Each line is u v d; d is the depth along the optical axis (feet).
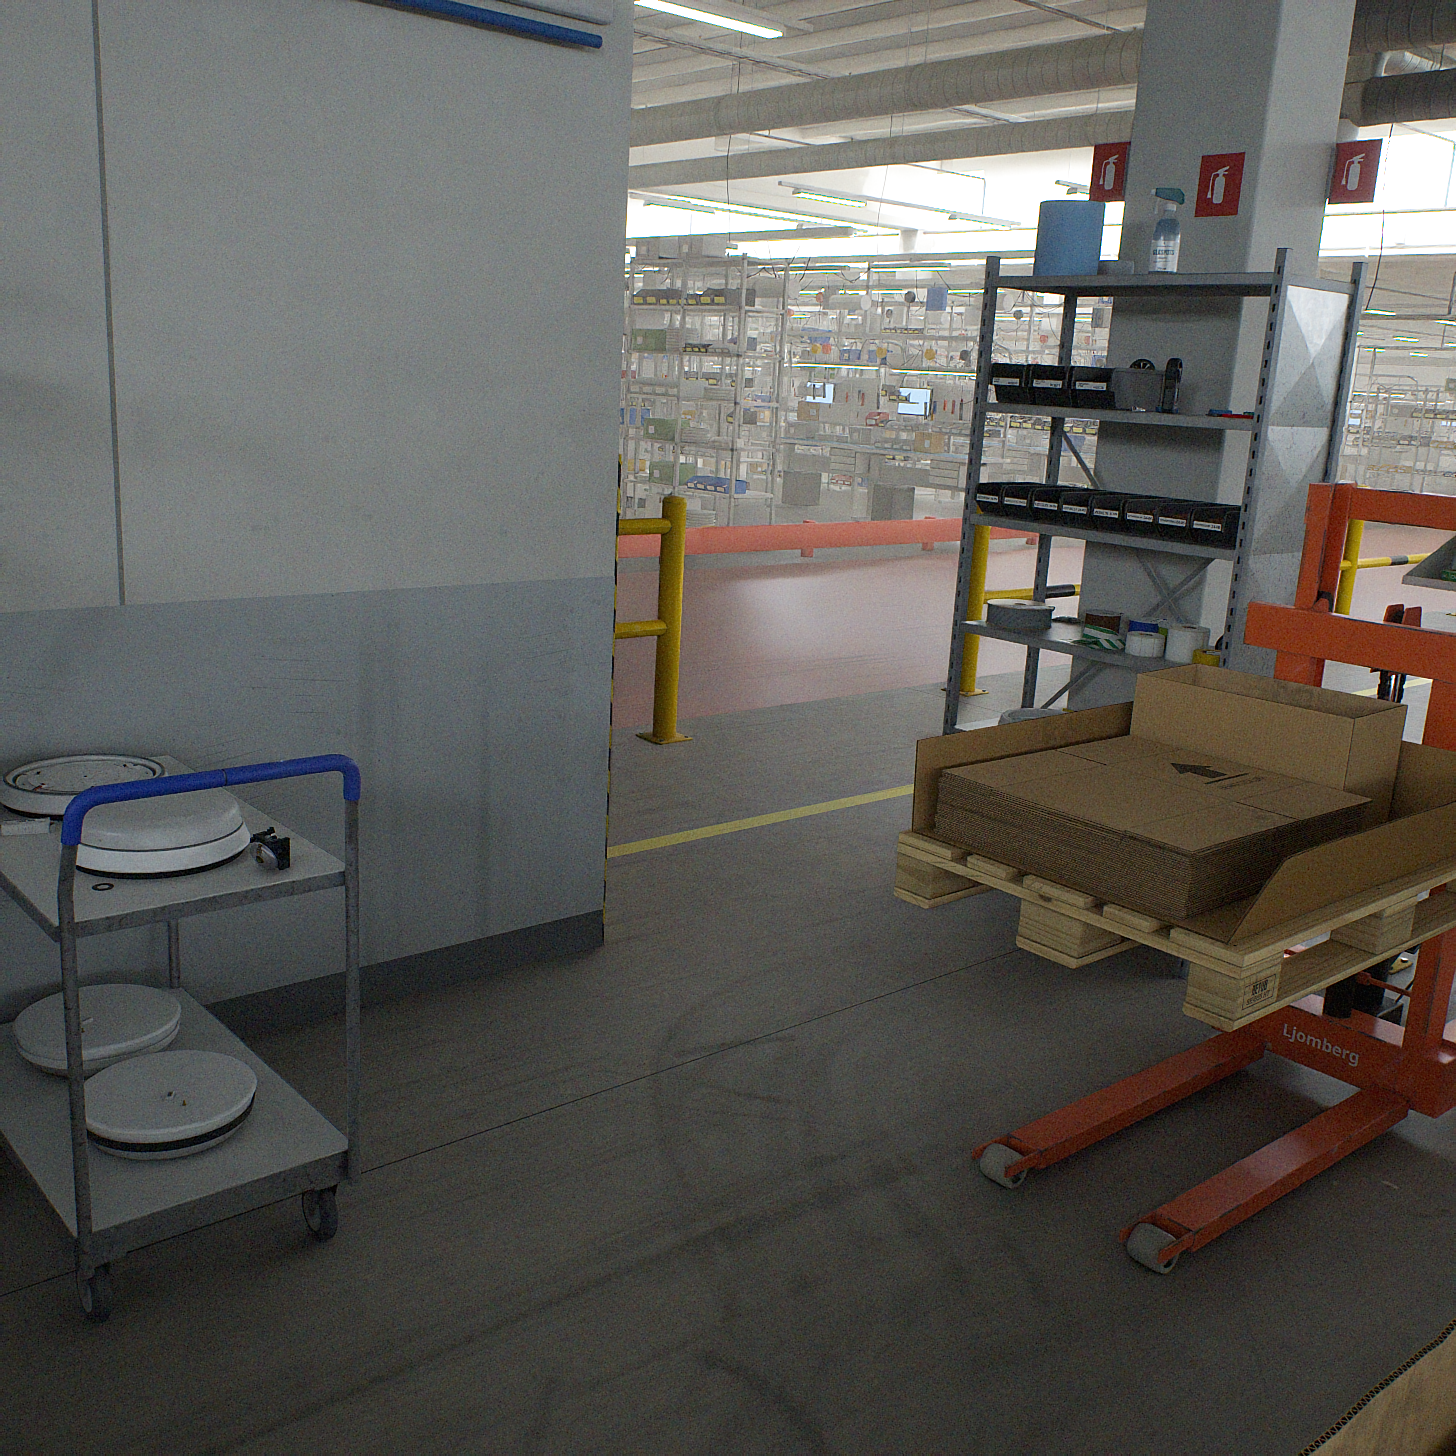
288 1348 8.559
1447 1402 4.309
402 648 12.535
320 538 11.828
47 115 9.877
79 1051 7.990
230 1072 9.702
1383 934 9.349
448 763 13.094
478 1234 9.774
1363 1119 11.481
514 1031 12.760
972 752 10.329
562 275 12.767
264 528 11.502
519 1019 12.997
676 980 14.010
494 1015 13.049
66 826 7.602
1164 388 14.586
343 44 11.078
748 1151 11.003
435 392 12.214
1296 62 15.021
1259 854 9.009
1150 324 16.185
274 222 11.031
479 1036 12.629
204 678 11.447
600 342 13.177
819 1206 10.325
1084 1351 8.922
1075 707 17.556
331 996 12.828
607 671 14.046
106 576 10.792
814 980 14.186
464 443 12.497
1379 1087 12.036
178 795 9.134
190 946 11.860
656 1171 10.660
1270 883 8.057
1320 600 12.000
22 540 10.359
